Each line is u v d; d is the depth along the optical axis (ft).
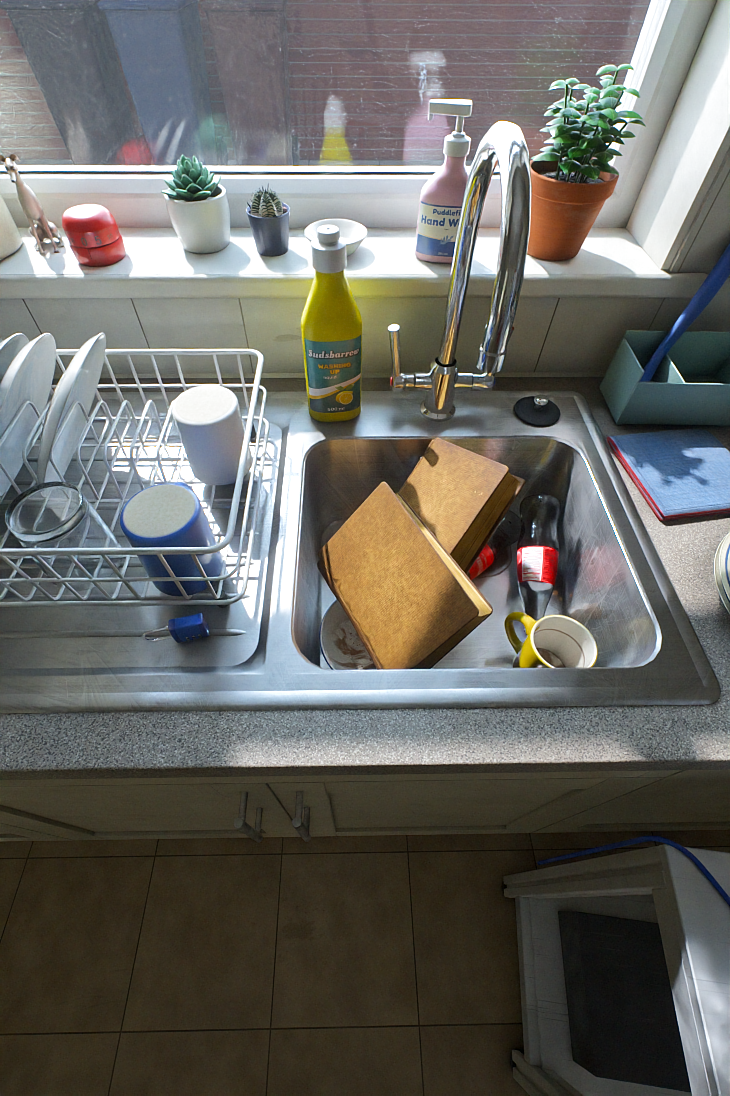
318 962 3.453
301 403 2.433
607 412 2.418
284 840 3.895
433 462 2.190
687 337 2.275
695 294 2.144
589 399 2.479
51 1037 3.218
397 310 2.305
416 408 2.415
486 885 3.726
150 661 1.639
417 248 2.199
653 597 1.775
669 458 2.177
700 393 2.189
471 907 3.645
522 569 2.317
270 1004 3.321
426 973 3.421
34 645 1.670
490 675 1.595
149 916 3.601
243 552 1.910
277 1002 3.327
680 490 2.060
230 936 3.535
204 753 1.453
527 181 1.223
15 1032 3.231
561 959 3.090
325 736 1.484
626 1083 2.769
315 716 1.520
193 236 2.179
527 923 3.225
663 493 2.049
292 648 1.648
